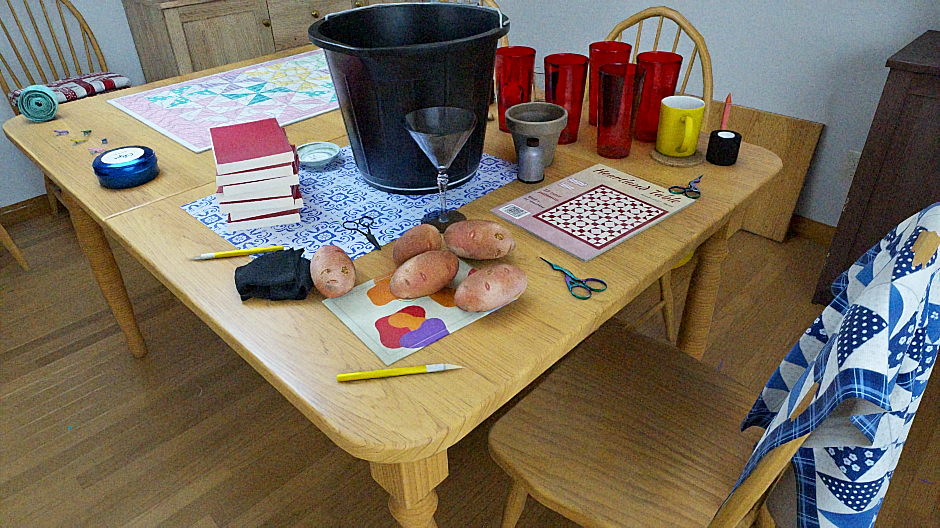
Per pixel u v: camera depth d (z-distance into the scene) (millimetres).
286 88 1616
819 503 763
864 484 719
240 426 1644
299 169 1184
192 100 1555
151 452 1577
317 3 2810
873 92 2014
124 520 1412
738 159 1168
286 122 1397
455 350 732
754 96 2290
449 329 762
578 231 948
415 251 829
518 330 759
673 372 1130
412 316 786
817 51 2082
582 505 902
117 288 1747
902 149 1653
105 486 1492
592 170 1133
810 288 2093
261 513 1419
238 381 1790
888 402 542
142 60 2736
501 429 1028
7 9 2375
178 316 2061
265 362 723
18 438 1627
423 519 776
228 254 918
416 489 728
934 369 1747
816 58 2092
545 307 797
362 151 1052
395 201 1059
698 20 2322
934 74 1521
